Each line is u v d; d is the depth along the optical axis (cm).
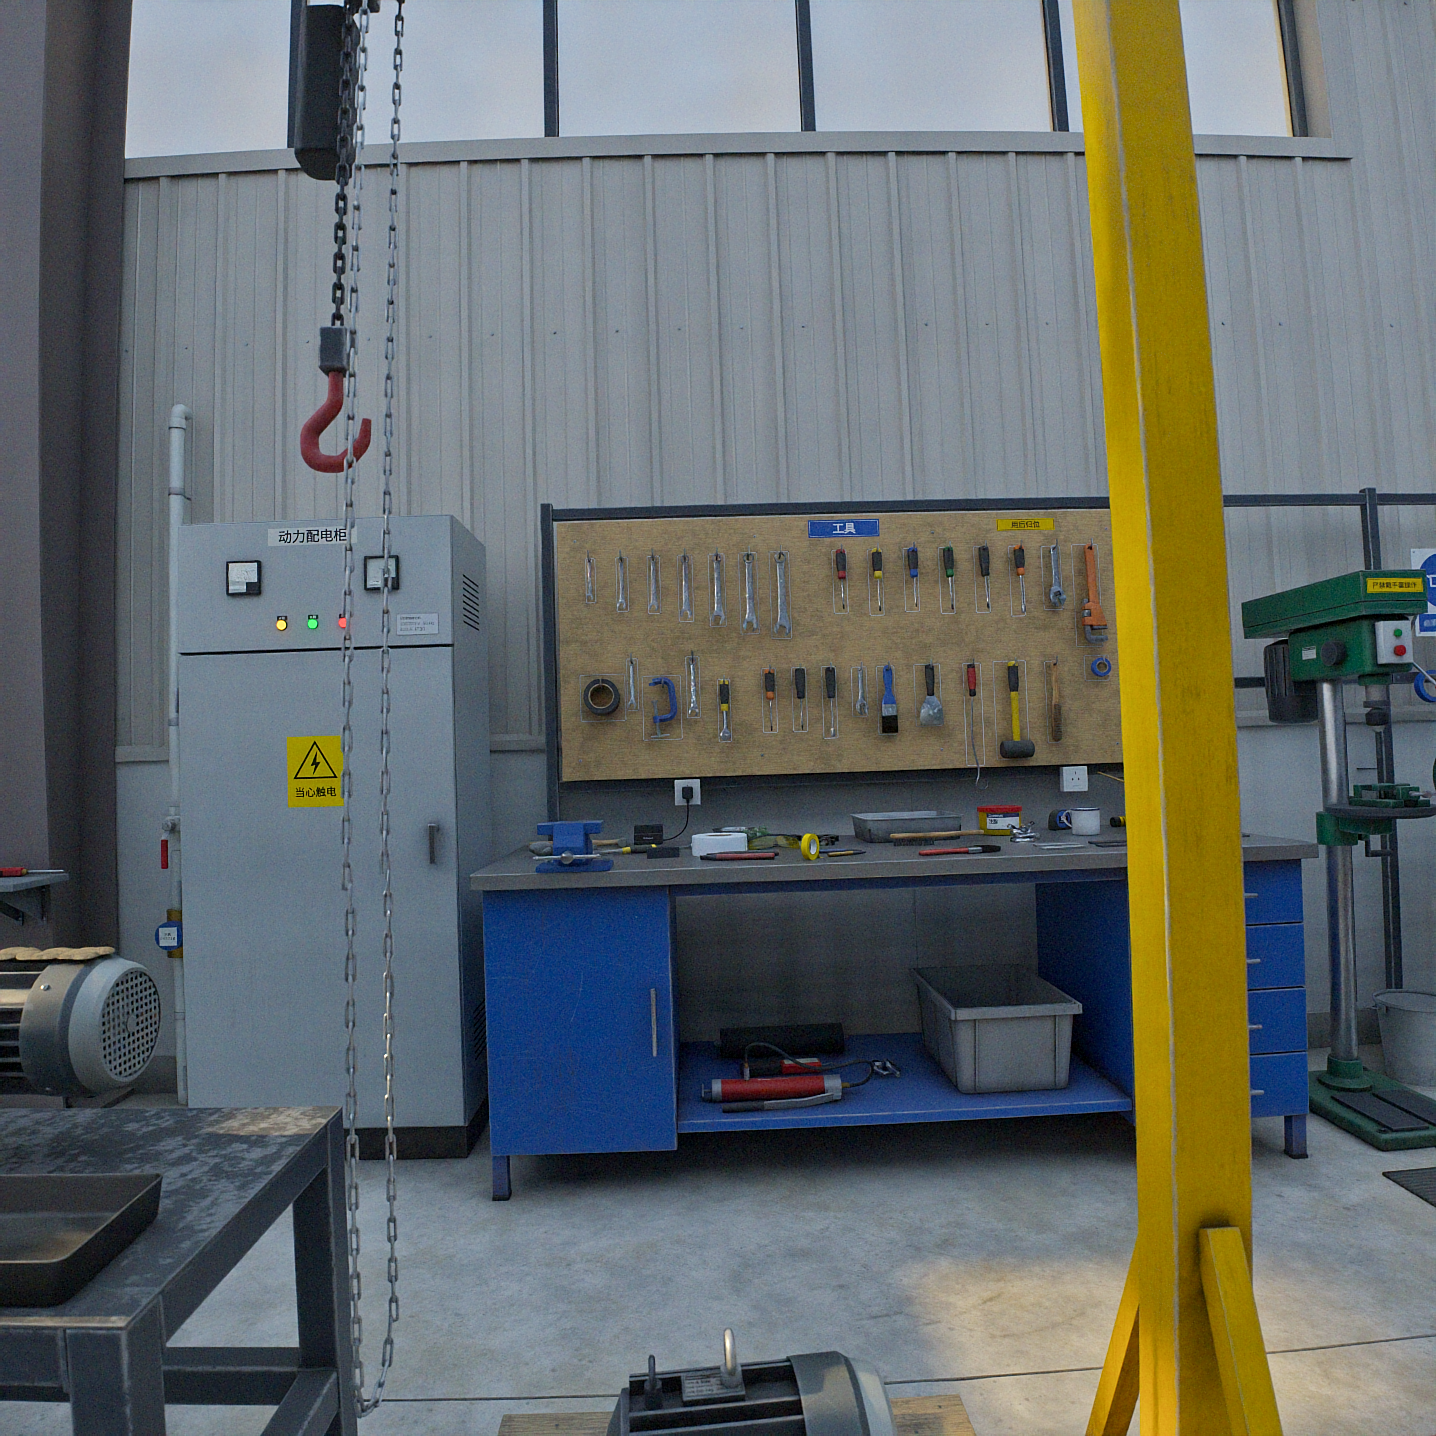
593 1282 195.8
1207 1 354.5
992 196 335.1
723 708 301.9
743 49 350.2
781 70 350.1
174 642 311.0
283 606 261.5
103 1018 114.7
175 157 328.4
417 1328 180.0
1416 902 326.2
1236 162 337.1
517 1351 172.4
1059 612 309.8
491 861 302.6
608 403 329.5
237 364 327.9
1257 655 330.2
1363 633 255.4
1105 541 311.0
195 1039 256.4
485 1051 284.0
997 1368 162.6
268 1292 192.9
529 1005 234.7
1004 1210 220.5
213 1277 98.7
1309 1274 185.2
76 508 319.3
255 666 260.7
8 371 282.0
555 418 329.1
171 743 309.7
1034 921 323.6
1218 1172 107.2
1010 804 325.0
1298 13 349.0
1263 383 332.6
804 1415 105.2
